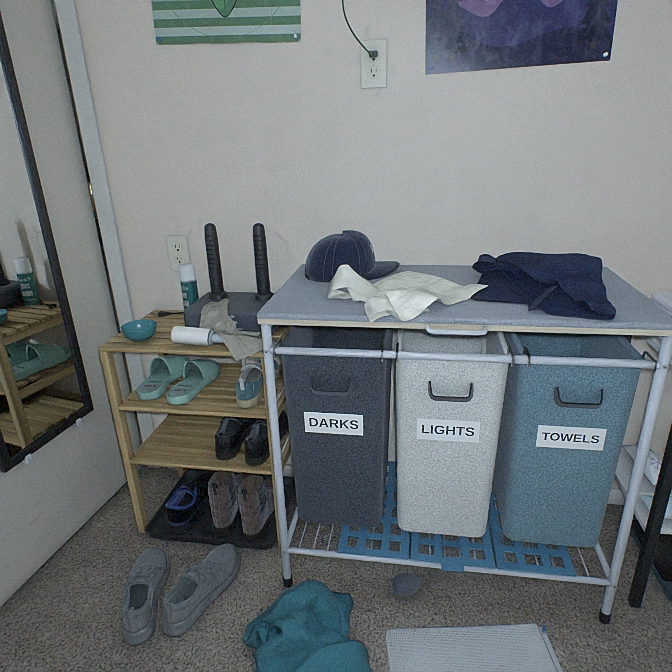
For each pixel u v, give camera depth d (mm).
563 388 1151
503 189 1436
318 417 1285
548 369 1139
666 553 1503
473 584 1452
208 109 1483
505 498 1334
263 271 1517
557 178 1403
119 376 1831
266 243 1605
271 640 1192
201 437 1677
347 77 1393
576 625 1324
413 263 1555
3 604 1436
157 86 1482
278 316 1136
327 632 1212
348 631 1309
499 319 1061
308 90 1421
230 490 1612
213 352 1378
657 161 1350
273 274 1640
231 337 1387
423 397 1217
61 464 1594
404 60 1356
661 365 1055
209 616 1380
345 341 1594
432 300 1097
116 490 1860
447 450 1264
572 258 1253
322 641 1196
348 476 1344
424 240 1524
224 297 1573
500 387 1179
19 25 1344
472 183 1443
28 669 1256
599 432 1179
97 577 1515
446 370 1179
